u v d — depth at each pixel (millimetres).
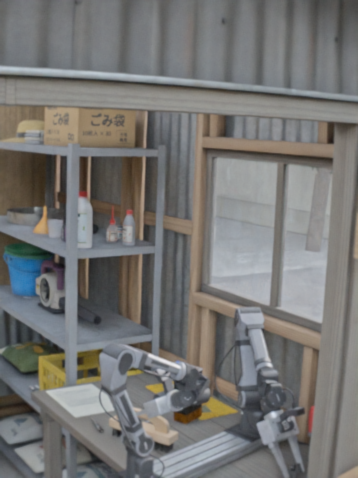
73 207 2899
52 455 2834
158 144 3337
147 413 2202
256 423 2415
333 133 2350
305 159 2465
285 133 2601
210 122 2858
